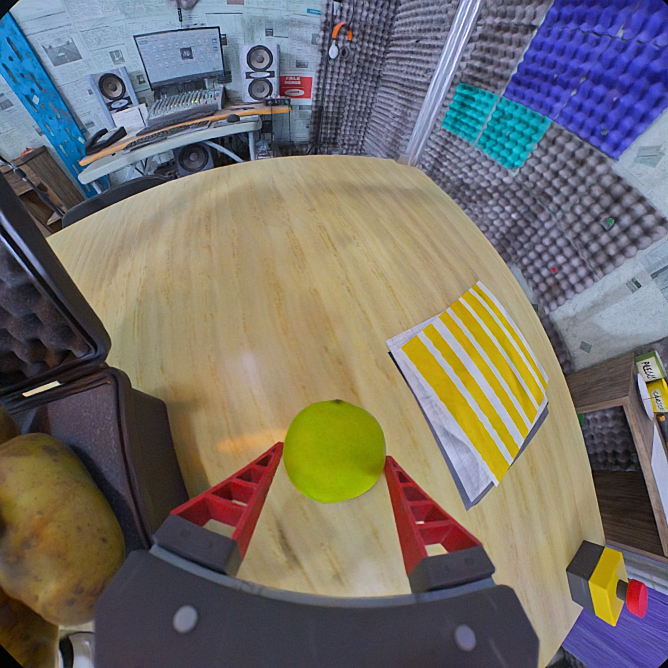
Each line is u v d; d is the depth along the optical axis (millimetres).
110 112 424
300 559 110
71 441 60
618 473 317
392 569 112
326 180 319
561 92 252
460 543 55
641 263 269
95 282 174
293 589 94
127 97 428
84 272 176
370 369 191
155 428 113
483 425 177
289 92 953
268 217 256
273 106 719
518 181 601
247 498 78
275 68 635
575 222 442
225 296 198
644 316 288
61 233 197
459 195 951
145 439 96
